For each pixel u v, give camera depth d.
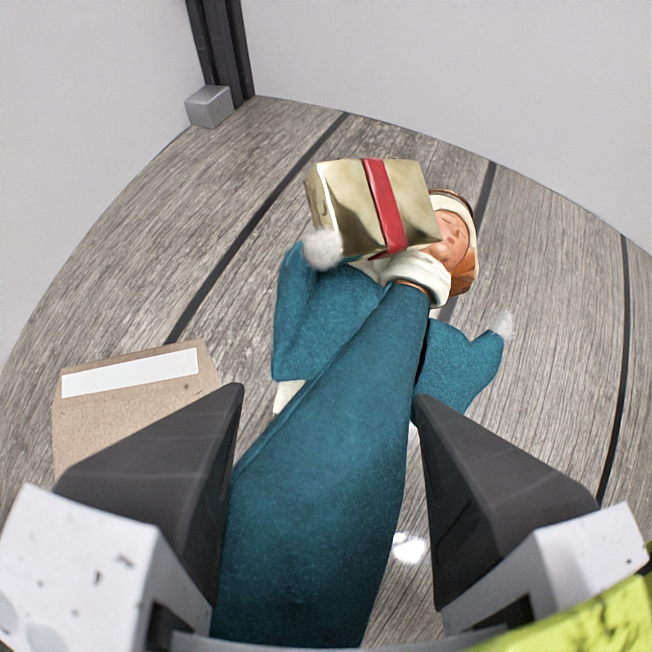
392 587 0.168
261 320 0.240
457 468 0.066
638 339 0.224
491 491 0.056
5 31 0.080
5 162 0.161
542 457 0.195
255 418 0.213
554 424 0.203
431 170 0.297
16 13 0.075
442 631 0.151
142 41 0.213
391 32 0.230
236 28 0.263
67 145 0.213
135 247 0.271
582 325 0.231
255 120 0.336
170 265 0.261
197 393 0.220
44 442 0.203
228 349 0.232
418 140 0.316
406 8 0.201
